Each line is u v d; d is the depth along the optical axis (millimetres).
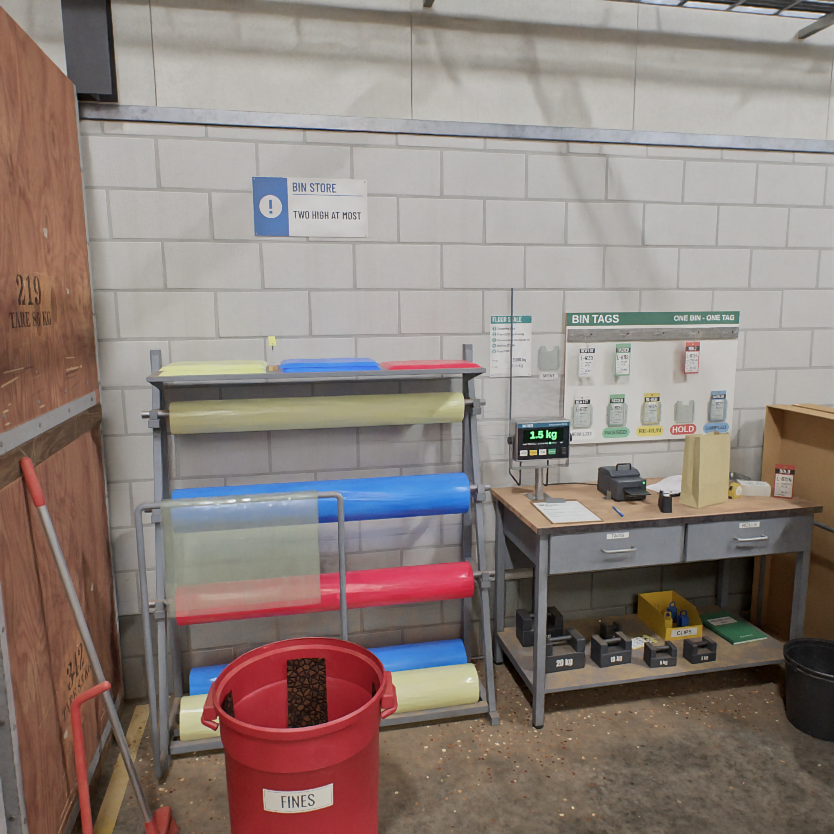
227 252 2955
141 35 2755
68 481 2391
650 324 3406
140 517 2404
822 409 3395
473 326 3235
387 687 2106
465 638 3375
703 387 3524
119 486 3016
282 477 3160
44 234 2227
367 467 3239
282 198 2963
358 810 2012
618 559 2872
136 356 2944
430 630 3440
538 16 3069
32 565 2012
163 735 2721
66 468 2374
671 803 2494
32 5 2661
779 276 3534
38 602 2048
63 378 2363
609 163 3248
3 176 1911
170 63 2792
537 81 3114
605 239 3304
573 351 3343
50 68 2354
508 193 3170
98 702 2654
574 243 3275
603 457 3488
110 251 2858
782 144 3405
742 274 3488
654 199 3323
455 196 3122
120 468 3004
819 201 3513
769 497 3169
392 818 2430
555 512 2948
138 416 2986
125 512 3039
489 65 3059
